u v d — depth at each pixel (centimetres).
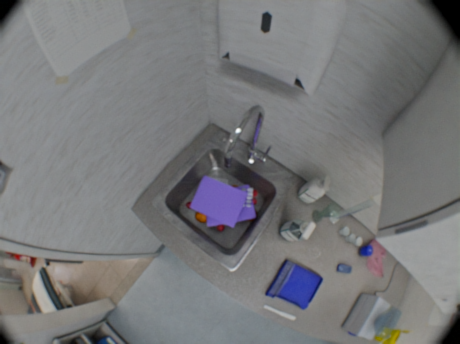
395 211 14.3
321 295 45.4
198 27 35.9
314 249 54.7
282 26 18.0
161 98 46.7
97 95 26.9
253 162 71.8
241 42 25.8
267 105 51.1
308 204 63.2
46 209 24.6
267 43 22.9
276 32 19.8
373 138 30.6
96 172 39.3
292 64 23.8
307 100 39.1
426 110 9.2
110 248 63.3
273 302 46.3
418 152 11.7
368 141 32.6
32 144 15.8
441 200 5.1
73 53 14.3
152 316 103.5
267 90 45.8
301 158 60.2
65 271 108.5
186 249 56.0
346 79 25.6
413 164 12.7
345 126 35.8
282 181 67.7
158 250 127.9
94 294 104.1
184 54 41.0
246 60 29.5
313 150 52.4
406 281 35.8
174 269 127.5
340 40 18.9
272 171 69.8
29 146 15.1
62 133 23.1
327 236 56.6
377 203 43.0
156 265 128.2
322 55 18.7
